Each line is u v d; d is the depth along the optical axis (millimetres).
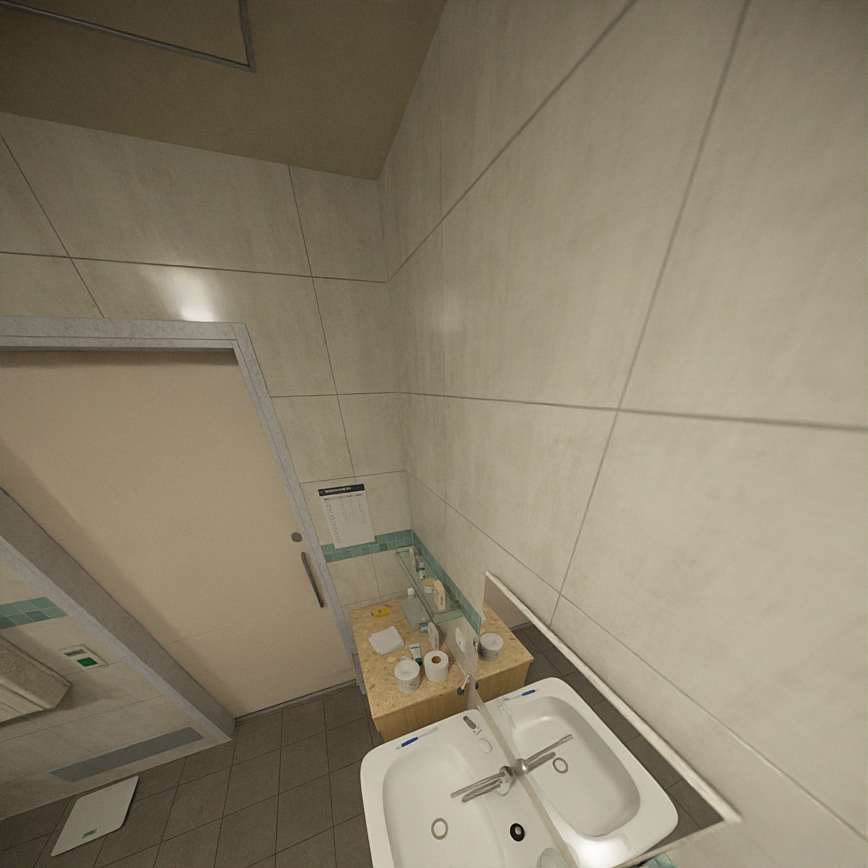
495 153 426
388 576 1653
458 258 571
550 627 605
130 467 1090
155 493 1163
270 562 1504
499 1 362
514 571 680
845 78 176
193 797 1678
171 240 753
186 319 838
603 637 475
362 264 907
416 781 1110
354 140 684
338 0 433
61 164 645
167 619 1473
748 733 316
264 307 882
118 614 1321
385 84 557
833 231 193
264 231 801
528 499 563
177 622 1502
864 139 176
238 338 894
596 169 311
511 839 877
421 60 517
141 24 453
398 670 1204
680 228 262
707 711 351
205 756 1862
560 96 326
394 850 903
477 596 931
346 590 1600
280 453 1109
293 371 991
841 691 244
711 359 265
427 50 502
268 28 465
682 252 265
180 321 832
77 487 1067
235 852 1476
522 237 421
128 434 1037
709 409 276
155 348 863
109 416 995
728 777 348
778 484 246
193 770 1796
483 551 806
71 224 690
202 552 1354
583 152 319
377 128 653
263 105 593
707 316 260
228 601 1540
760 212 218
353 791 1685
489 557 781
